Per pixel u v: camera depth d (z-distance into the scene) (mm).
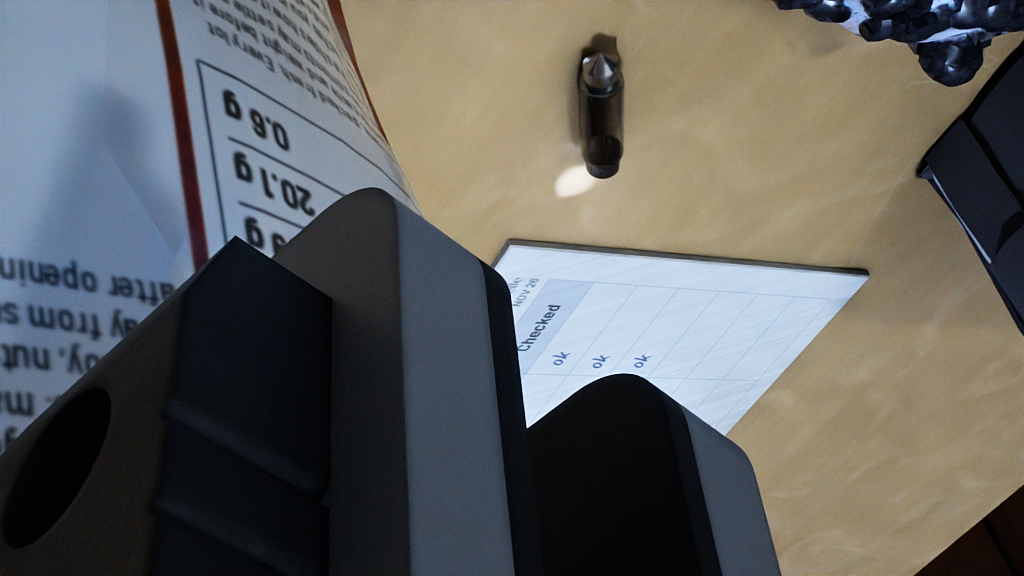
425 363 58
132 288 145
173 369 53
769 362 393
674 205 329
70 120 151
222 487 51
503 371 62
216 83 168
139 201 152
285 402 57
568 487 74
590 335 354
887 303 394
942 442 473
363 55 264
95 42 159
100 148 152
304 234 69
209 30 173
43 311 138
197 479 51
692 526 66
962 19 258
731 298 363
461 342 61
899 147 341
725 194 332
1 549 56
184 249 152
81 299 141
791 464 449
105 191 150
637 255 336
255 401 56
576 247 328
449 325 61
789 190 339
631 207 325
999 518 1947
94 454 60
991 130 331
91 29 160
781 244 355
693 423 73
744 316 371
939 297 401
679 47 290
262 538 51
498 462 57
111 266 145
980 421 471
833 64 310
